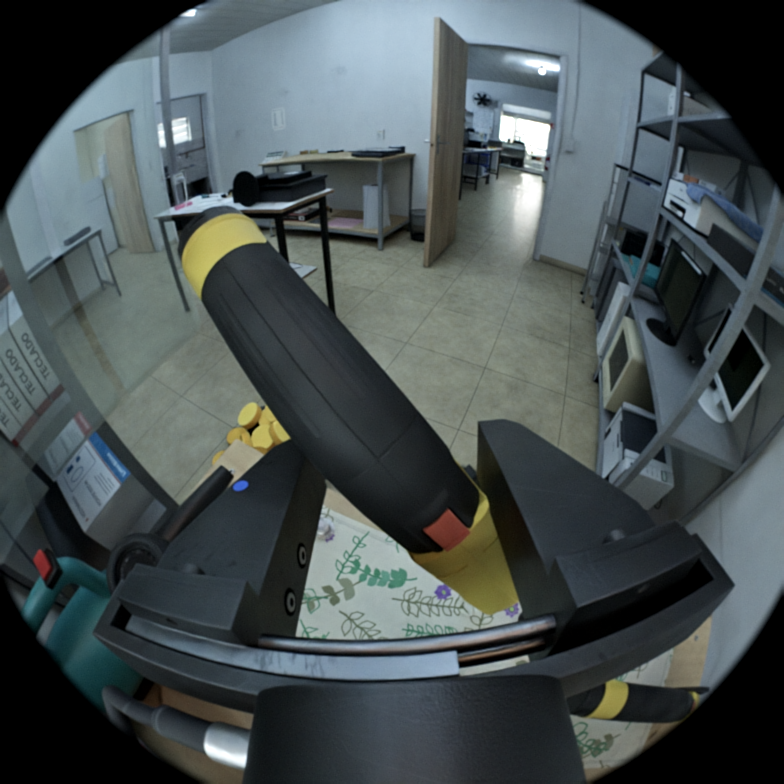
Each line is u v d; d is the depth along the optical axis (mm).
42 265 1512
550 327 2032
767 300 354
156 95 1959
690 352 1002
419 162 2676
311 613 307
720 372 733
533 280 2514
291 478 101
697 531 767
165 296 2374
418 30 1631
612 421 1235
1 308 297
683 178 1099
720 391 713
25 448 268
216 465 437
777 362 522
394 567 351
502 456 101
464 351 1821
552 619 52
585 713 135
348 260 2654
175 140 4725
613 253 1993
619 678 220
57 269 2004
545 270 2689
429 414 1505
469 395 1590
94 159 2706
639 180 1335
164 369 1704
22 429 276
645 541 52
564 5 940
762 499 477
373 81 2178
